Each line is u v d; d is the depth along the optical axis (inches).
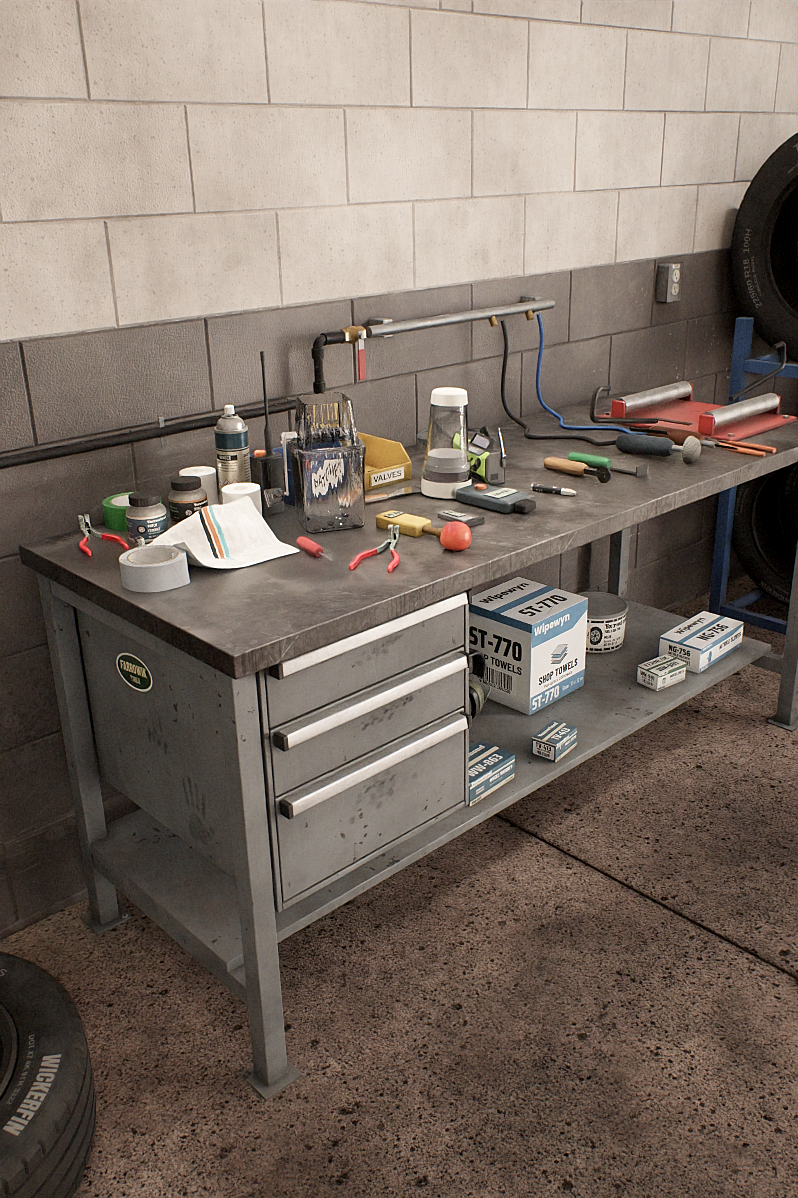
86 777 85.16
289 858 69.23
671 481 89.81
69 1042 68.10
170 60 79.06
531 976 83.49
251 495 79.58
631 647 119.47
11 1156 60.53
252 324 89.92
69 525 83.24
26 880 89.04
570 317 118.10
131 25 76.43
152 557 72.00
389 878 95.31
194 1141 70.21
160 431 83.42
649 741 116.58
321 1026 79.19
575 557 130.68
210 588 69.47
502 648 105.39
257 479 82.29
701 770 110.84
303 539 75.77
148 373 84.47
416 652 72.48
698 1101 72.21
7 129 72.51
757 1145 68.96
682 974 83.34
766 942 86.48
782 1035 77.39
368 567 72.39
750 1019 78.89
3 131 72.37
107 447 80.91
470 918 90.02
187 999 82.11
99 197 78.05
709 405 114.58
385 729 72.37
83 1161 67.12
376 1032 78.51
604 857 97.43
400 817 75.94
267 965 70.58
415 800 76.59
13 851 87.47
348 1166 68.17
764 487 149.58
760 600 152.71
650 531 140.74
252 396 91.82
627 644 120.23
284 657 62.45
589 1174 67.24
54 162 75.21
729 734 117.59
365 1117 71.60
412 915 90.56
